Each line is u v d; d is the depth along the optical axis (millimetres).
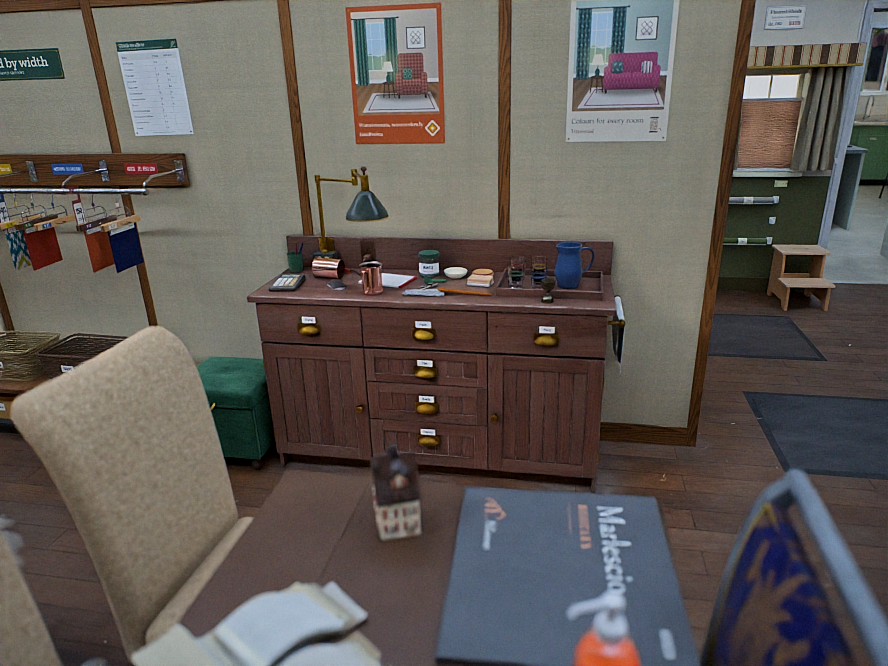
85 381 1458
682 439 3049
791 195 4880
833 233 6894
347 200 2921
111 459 1442
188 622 1179
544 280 2482
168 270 3231
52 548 2502
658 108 2541
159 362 1645
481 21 2543
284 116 2830
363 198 2539
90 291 3366
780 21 4473
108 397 1475
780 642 913
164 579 1585
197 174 3009
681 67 2473
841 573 894
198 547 1712
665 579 1224
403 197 2867
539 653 1075
